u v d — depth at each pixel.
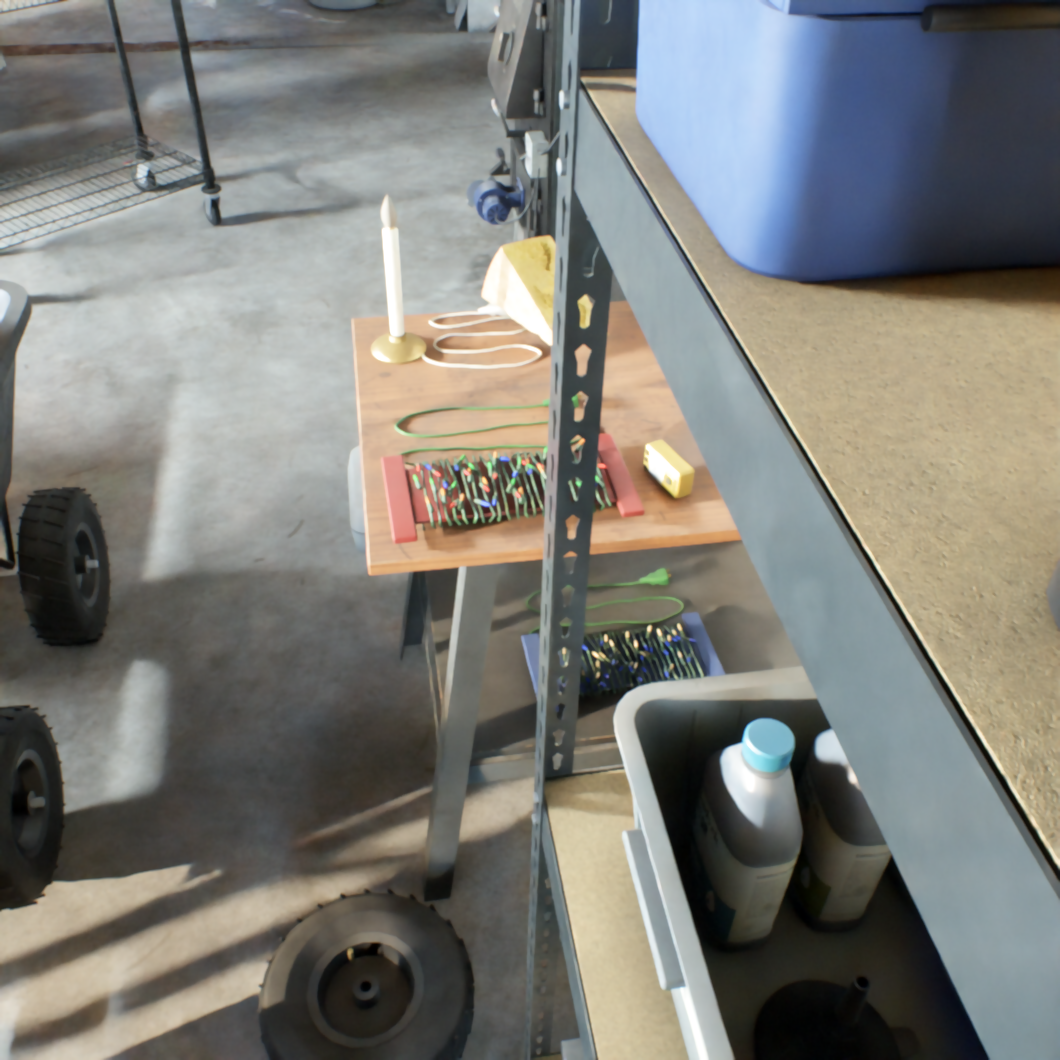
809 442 0.310
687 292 0.395
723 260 0.400
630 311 1.720
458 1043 1.529
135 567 2.384
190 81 3.390
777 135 0.349
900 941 0.888
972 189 0.367
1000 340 0.358
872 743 0.273
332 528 2.501
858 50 0.325
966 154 0.357
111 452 2.714
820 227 0.368
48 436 2.762
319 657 2.186
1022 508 0.289
